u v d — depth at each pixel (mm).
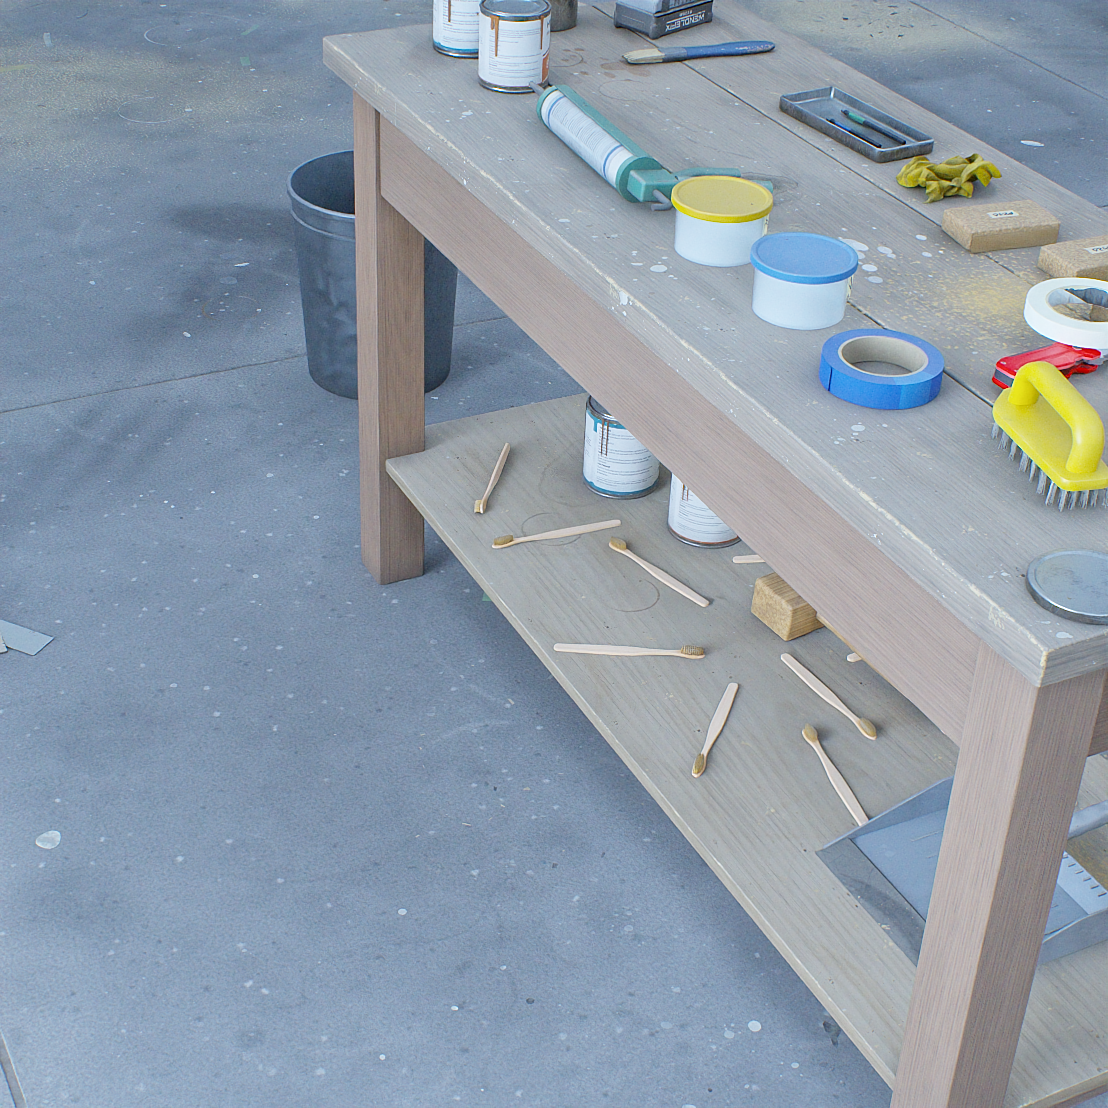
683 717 2344
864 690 2403
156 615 2861
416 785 2560
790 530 1827
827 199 2162
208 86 4724
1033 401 1696
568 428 2926
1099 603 1493
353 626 2856
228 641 2813
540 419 2946
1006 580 1530
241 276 3836
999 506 1624
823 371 1785
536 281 2216
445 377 3500
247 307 3722
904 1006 1960
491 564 2608
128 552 2998
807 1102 2134
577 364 2166
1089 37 5298
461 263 2403
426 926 2341
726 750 2294
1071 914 2077
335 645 2814
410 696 2720
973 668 1608
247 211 4103
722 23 2668
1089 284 1894
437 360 3445
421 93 2397
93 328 3625
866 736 2326
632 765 2278
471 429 2913
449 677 2760
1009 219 2066
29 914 2333
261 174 4274
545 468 2825
